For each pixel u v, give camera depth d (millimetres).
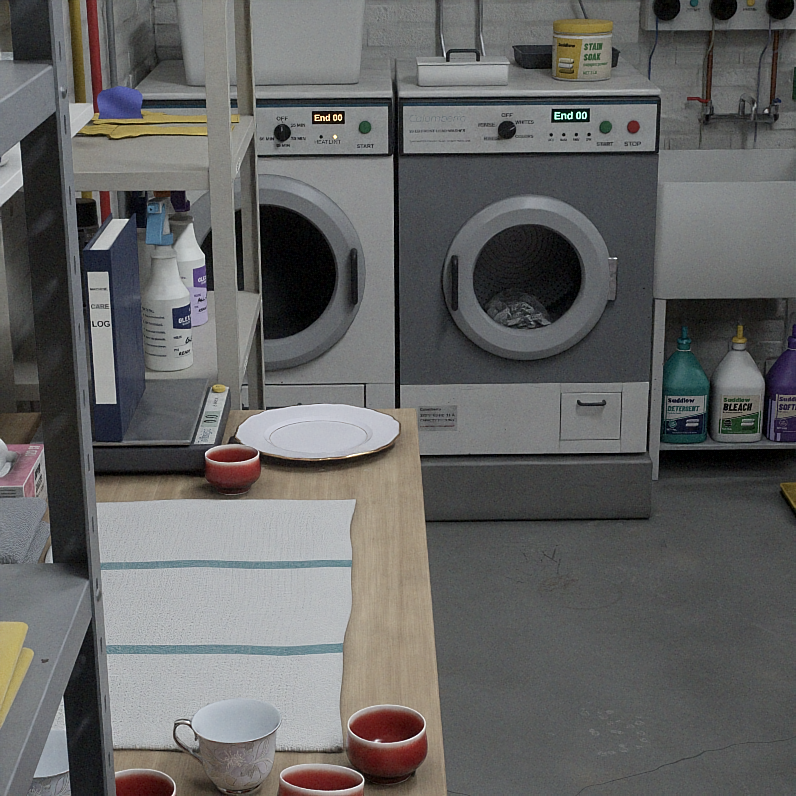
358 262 4429
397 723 1731
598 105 4333
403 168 4390
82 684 1310
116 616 2048
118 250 2459
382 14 5089
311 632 2000
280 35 4384
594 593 4229
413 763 1666
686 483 4955
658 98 4332
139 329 2660
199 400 2663
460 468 4627
